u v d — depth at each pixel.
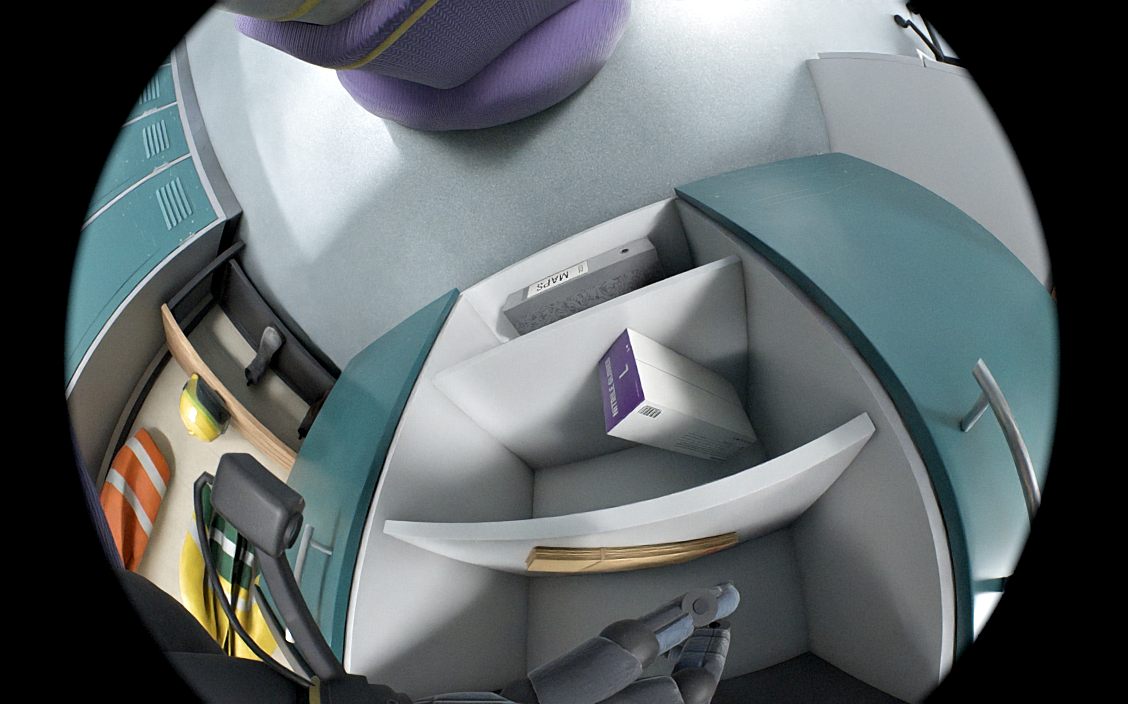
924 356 0.080
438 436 0.429
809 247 0.205
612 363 0.380
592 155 0.509
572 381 0.452
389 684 0.128
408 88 0.265
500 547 0.232
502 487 0.530
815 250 0.198
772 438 0.379
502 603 0.377
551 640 0.357
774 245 0.233
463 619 0.292
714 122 0.423
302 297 0.712
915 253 0.113
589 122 0.457
